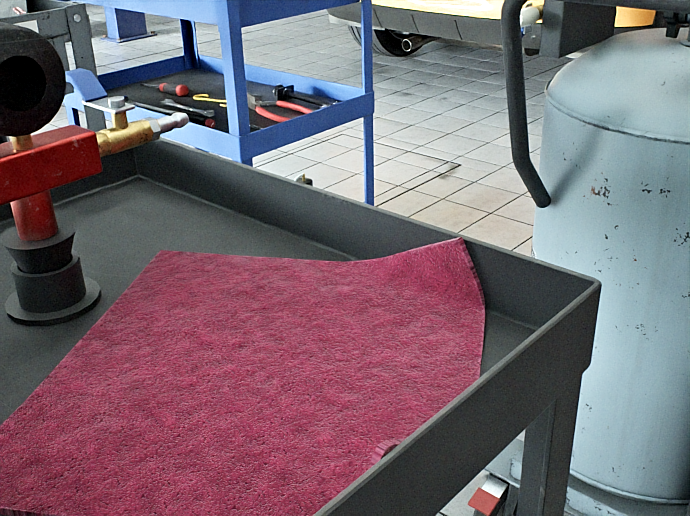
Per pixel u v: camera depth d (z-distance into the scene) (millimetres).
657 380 1041
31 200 472
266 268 541
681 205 929
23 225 479
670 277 973
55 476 364
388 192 2782
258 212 617
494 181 2845
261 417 398
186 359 446
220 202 647
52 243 480
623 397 1075
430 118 3534
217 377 430
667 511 1160
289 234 599
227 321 479
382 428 388
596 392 1098
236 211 636
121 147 512
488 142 3227
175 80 2283
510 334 467
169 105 2053
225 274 536
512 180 2849
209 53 4832
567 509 1220
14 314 496
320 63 4521
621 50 1021
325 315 485
